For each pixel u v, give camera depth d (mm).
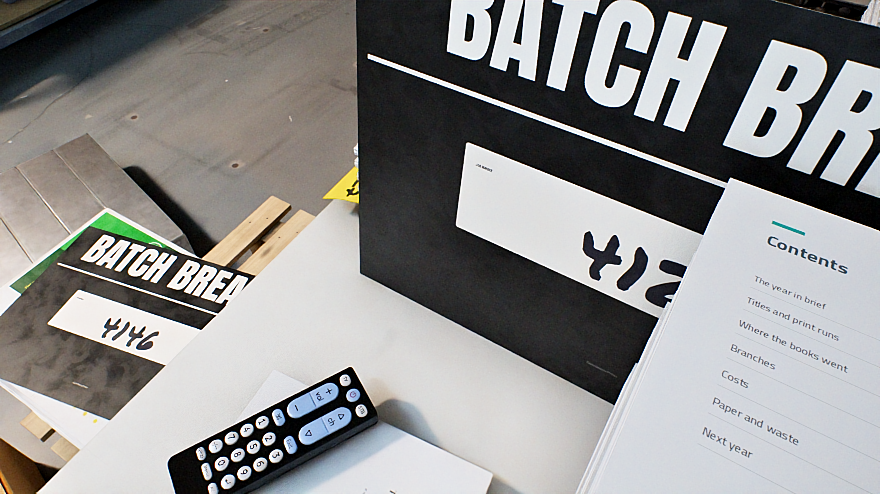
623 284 418
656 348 237
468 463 442
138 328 945
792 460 199
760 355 225
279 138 2071
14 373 893
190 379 508
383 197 502
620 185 376
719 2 291
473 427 480
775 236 264
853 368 222
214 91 2250
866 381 218
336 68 2351
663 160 352
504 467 460
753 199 279
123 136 2077
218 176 1945
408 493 428
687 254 378
